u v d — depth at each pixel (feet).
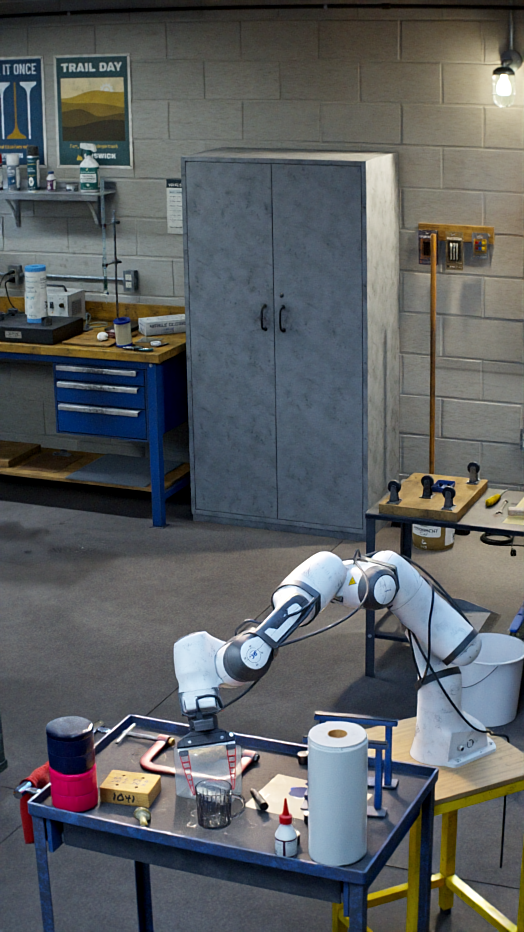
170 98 25.559
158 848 11.162
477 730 12.939
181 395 26.090
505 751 13.143
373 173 23.220
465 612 20.234
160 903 14.902
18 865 15.597
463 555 23.992
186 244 24.451
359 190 23.056
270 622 11.355
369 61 24.034
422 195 24.319
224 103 25.203
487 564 23.593
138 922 13.282
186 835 11.062
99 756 12.262
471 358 24.776
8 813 16.640
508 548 24.234
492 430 24.958
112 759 12.210
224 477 25.351
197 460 25.463
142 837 11.032
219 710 11.218
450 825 14.254
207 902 14.908
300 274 23.824
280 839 10.663
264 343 24.396
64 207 26.943
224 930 14.427
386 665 20.188
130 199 26.387
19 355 25.714
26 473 26.553
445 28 23.373
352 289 23.554
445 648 12.504
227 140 25.387
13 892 15.097
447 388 25.072
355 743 10.374
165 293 26.628
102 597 22.672
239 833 11.076
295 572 11.858
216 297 24.503
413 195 24.379
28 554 24.455
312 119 24.683
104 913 14.734
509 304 24.251
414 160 24.205
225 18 24.764
